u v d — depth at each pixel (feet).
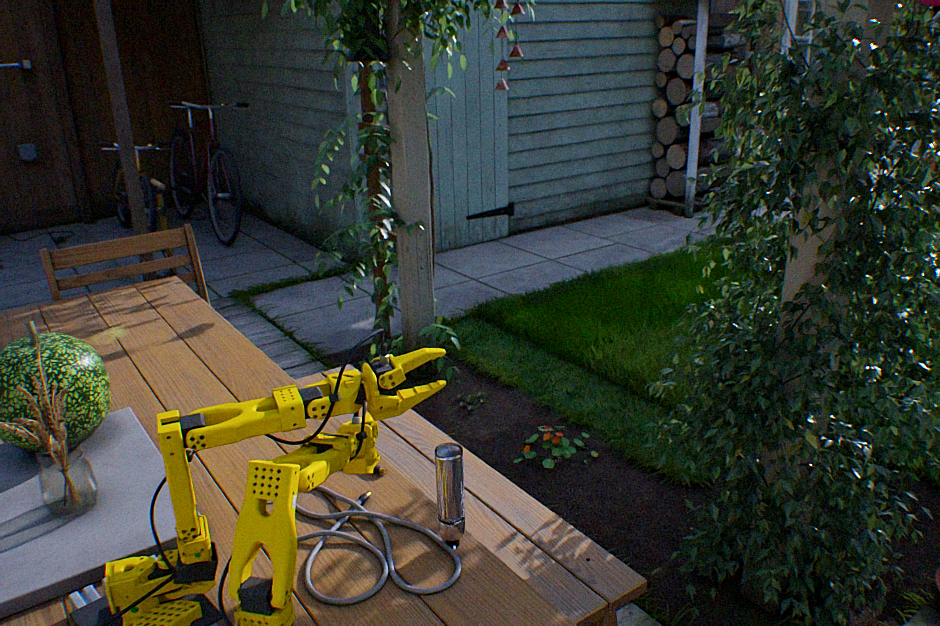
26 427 3.889
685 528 7.382
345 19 8.818
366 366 2.970
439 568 3.330
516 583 3.227
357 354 11.493
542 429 8.878
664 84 18.331
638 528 7.408
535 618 3.032
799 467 5.713
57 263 6.893
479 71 15.577
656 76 18.473
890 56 4.106
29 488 3.827
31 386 3.839
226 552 3.461
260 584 2.471
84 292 14.558
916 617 5.670
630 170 19.110
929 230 4.890
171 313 6.399
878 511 5.365
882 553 5.168
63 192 19.509
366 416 3.446
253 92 18.088
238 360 5.462
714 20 17.301
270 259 16.219
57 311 6.522
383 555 3.392
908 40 4.365
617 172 18.862
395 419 6.567
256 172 19.164
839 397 4.858
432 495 5.499
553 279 14.466
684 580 6.695
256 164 19.086
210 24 19.556
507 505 5.362
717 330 5.880
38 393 3.545
